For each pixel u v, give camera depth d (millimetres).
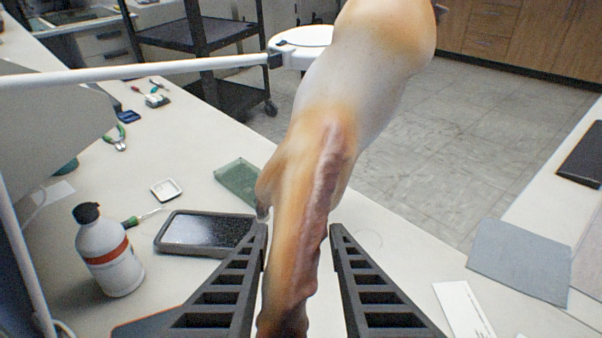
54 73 301
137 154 887
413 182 1896
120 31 2302
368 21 149
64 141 398
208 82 1984
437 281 544
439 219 1659
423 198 1786
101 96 405
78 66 2531
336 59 154
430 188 1848
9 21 876
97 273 506
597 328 473
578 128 899
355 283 94
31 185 393
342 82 151
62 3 2543
